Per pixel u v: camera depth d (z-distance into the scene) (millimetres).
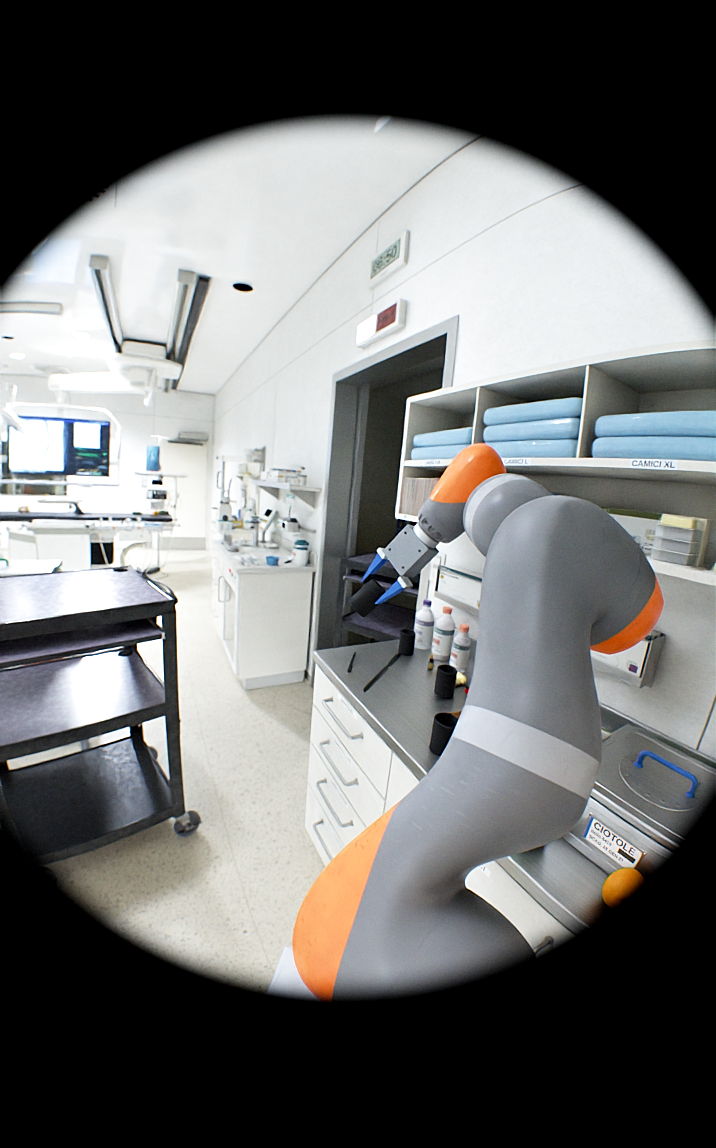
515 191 1136
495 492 548
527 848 288
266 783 1853
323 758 1306
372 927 264
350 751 1124
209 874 1327
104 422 4915
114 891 1167
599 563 337
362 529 5068
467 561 1437
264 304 3180
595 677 998
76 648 1045
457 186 1384
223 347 4377
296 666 2828
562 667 311
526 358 1178
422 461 1250
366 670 1237
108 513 5012
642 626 366
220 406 6558
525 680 320
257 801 1730
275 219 2003
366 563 2192
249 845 1485
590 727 301
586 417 772
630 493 904
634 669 841
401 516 1358
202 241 2232
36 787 1356
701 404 739
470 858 283
